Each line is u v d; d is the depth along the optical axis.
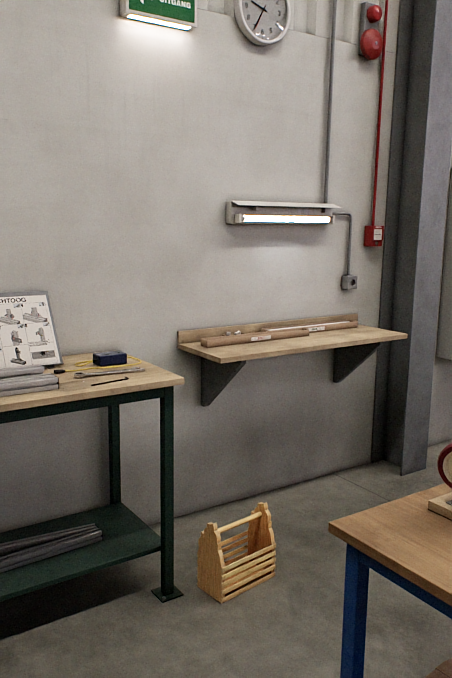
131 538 2.572
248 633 2.306
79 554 2.447
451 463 1.500
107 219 2.720
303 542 2.957
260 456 3.432
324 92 3.266
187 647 2.227
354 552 1.439
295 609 2.451
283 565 2.759
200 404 3.153
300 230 3.328
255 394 3.341
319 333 3.337
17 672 2.101
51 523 2.691
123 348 2.863
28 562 2.376
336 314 3.576
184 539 2.969
